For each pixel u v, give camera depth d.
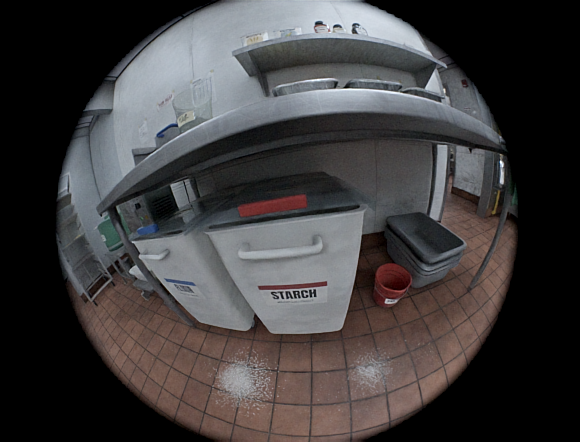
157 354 0.446
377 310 0.625
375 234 1.063
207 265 0.413
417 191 0.872
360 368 0.384
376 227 1.040
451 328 0.316
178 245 0.351
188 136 0.179
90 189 0.953
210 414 0.211
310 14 0.344
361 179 0.899
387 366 0.344
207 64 0.579
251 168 0.933
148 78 0.546
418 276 0.566
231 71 0.623
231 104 0.739
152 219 0.672
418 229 0.904
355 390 0.299
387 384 0.269
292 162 0.897
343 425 0.161
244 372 0.445
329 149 0.838
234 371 0.447
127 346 0.401
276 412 0.262
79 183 0.700
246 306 0.613
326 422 0.193
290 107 0.158
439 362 0.217
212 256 0.446
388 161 0.817
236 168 0.938
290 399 0.317
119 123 0.713
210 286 0.428
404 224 0.927
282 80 0.656
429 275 0.523
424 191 0.862
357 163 0.856
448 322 0.355
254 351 0.552
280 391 0.356
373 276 0.851
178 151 0.190
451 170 2.965
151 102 0.676
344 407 0.241
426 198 0.883
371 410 0.187
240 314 0.545
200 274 0.400
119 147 0.845
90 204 0.973
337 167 0.883
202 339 0.608
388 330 0.499
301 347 0.550
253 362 0.496
